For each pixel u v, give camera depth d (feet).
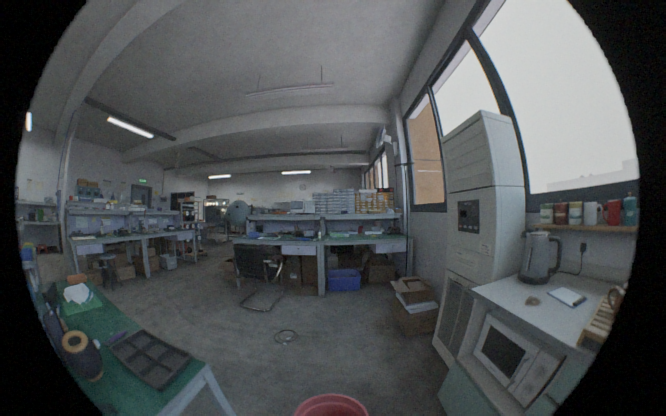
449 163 3.626
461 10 2.271
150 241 9.787
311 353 3.760
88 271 3.067
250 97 7.033
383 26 4.454
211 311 5.229
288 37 5.069
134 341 0.772
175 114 8.801
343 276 8.890
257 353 3.538
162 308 4.367
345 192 9.744
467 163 2.951
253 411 1.653
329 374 2.971
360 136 15.463
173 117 9.073
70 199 2.741
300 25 4.531
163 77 5.276
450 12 2.724
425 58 5.215
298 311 6.087
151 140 11.306
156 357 0.758
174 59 4.535
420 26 4.095
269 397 2.121
